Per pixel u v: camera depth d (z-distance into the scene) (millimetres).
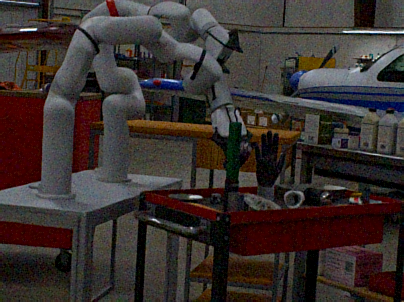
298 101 7481
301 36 24919
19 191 2980
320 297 5435
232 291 5189
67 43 4470
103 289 5216
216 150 4641
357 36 23239
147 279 5628
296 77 12338
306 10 25956
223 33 3061
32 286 5294
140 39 2834
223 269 2709
